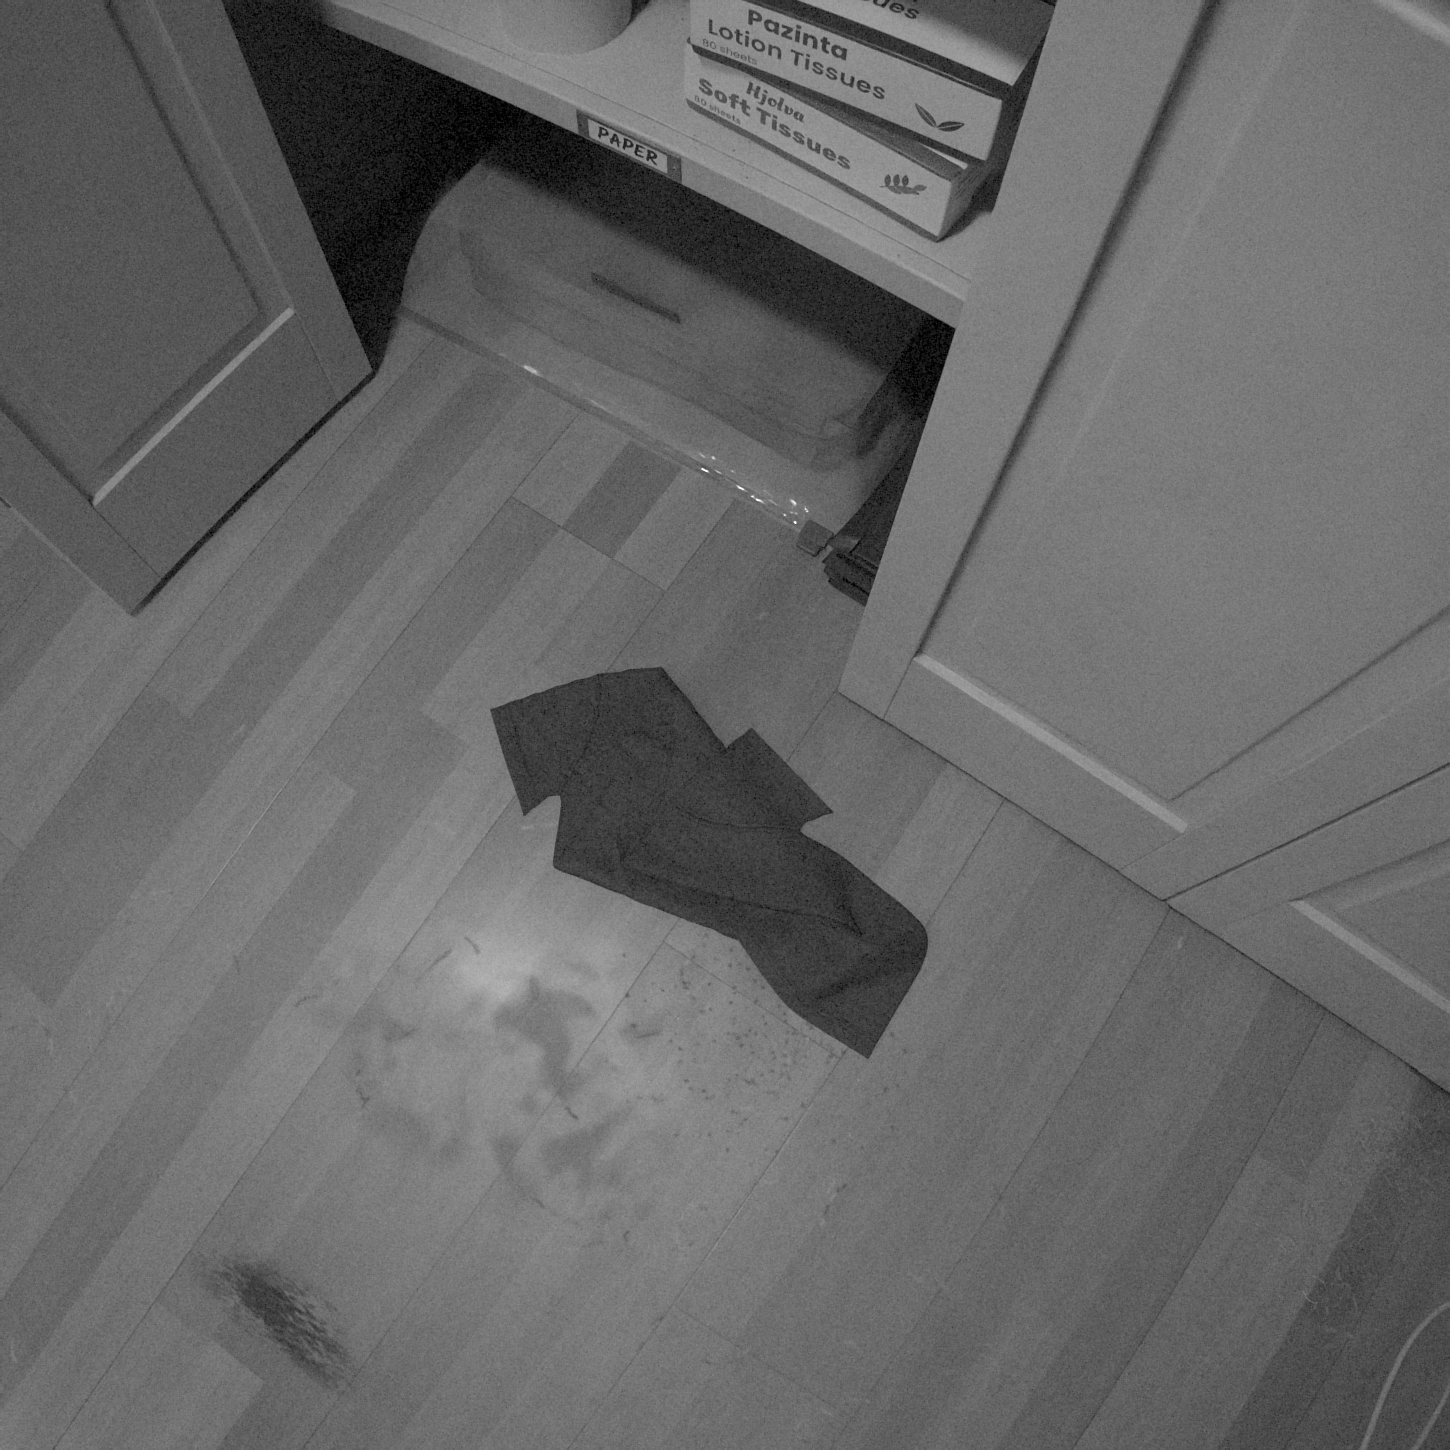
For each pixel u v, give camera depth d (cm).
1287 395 51.1
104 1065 110.1
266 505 126.8
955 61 72.4
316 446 128.8
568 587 123.7
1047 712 95.3
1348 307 44.5
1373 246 41.2
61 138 76.7
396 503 126.7
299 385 120.8
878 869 115.4
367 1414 101.0
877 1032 110.8
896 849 115.9
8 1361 101.4
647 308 116.9
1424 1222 104.4
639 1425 100.9
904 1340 102.9
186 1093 109.4
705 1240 105.8
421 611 123.1
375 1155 108.0
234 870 115.6
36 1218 105.6
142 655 122.1
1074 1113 108.6
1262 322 48.4
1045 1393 101.1
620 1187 107.2
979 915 114.1
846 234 85.2
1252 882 96.2
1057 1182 106.8
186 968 112.9
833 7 73.8
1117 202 47.4
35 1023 111.1
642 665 121.3
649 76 89.9
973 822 116.6
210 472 118.1
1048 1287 104.0
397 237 136.9
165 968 112.8
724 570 124.2
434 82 130.2
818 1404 101.3
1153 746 88.7
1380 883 84.3
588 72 90.1
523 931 113.9
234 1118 108.8
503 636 122.3
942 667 101.4
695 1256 105.4
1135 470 63.1
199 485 118.0
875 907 114.1
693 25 78.7
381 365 131.7
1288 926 99.1
